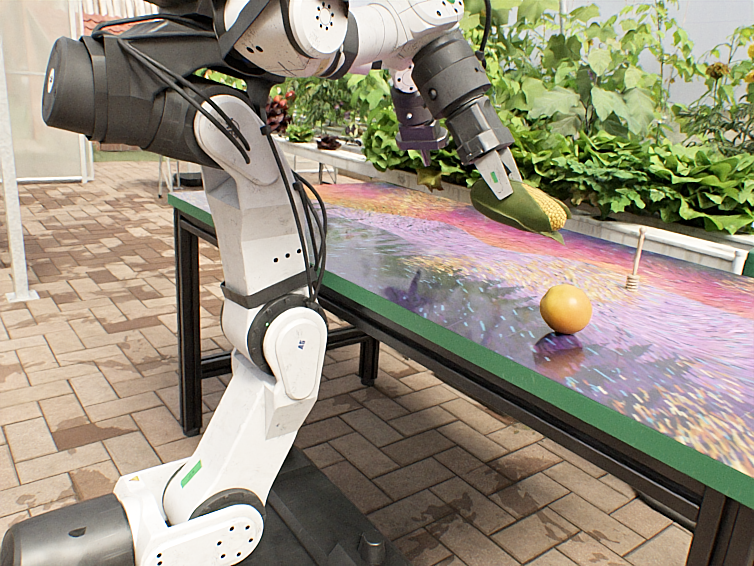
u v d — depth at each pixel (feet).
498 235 4.603
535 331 2.781
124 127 2.631
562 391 2.287
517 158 6.247
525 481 5.646
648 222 6.293
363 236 4.300
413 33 2.499
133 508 3.292
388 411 6.695
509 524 5.082
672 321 3.026
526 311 3.029
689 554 2.008
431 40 2.664
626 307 3.187
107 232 13.159
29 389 6.649
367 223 4.709
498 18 10.002
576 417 2.292
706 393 2.291
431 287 3.297
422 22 2.484
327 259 3.686
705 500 1.942
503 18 9.986
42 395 6.545
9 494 5.023
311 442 6.030
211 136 2.722
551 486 5.596
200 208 4.840
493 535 4.928
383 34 2.425
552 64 9.493
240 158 2.826
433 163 7.001
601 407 2.162
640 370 2.449
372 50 2.410
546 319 2.730
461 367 2.806
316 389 3.443
